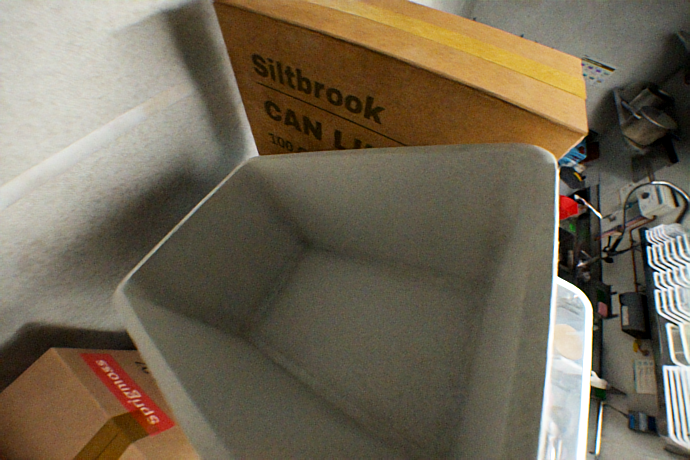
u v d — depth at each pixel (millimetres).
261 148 472
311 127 353
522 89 211
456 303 344
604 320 1788
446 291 362
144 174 459
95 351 382
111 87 344
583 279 2129
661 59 2271
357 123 305
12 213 309
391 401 293
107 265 476
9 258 328
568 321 1779
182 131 487
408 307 368
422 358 313
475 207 252
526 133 211
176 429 356
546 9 2473
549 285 119
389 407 289
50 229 359
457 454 203
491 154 204
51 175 329
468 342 305
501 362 128
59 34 270
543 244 134
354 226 403
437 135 261
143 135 422
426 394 284
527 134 212
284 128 388
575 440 1479
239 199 425
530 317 113
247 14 260
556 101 207
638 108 2128
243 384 222
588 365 485
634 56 2365
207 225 385
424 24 269
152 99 404
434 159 237
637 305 1518
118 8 306
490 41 264
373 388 310
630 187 2180
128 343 629
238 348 341
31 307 382
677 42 2132
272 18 251
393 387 303
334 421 249
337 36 233
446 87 218
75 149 340
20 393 287
